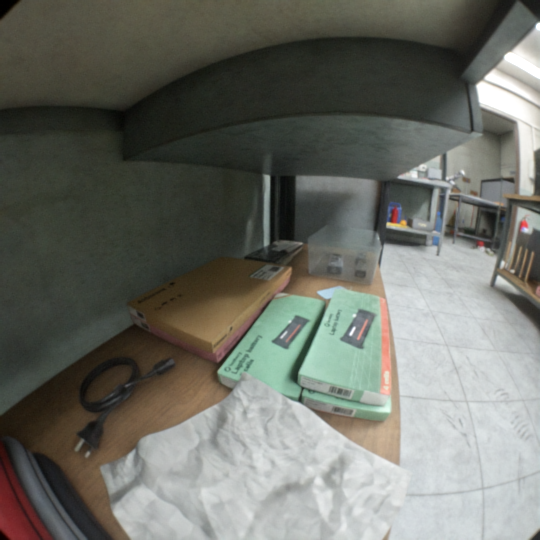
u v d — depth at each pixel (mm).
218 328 345
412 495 213
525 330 587
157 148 310
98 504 85
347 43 143
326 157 464
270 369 296
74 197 305
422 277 1331
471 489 153
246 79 208
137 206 469
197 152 395
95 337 395
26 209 209
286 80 192
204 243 758
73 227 319
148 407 238
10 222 181
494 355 522
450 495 170
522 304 829
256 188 1054
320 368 261
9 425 98
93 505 80
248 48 180
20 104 95
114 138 349
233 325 369
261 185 1100
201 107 246
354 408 226
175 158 429
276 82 197
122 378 278
